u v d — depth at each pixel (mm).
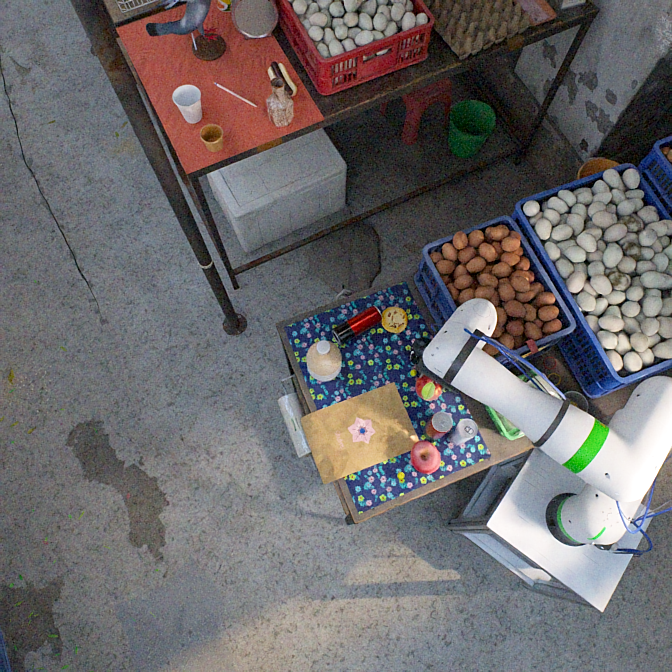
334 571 2188
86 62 3064
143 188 2787
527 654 2094
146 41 1936
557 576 1613
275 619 2128
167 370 2464
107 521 2245
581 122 2421
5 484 2292
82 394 2424
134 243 2680
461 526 1978
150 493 2283
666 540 2235
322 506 2271
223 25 1964
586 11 2000
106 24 1032
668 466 2336
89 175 2812
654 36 1927
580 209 1609
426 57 1903
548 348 1632
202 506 2267
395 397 1629
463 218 2741
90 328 2529
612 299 1519
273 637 2107
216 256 2659
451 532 2240
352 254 2623
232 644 2098
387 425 1601
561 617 2137
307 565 2194
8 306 2564
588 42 2200
